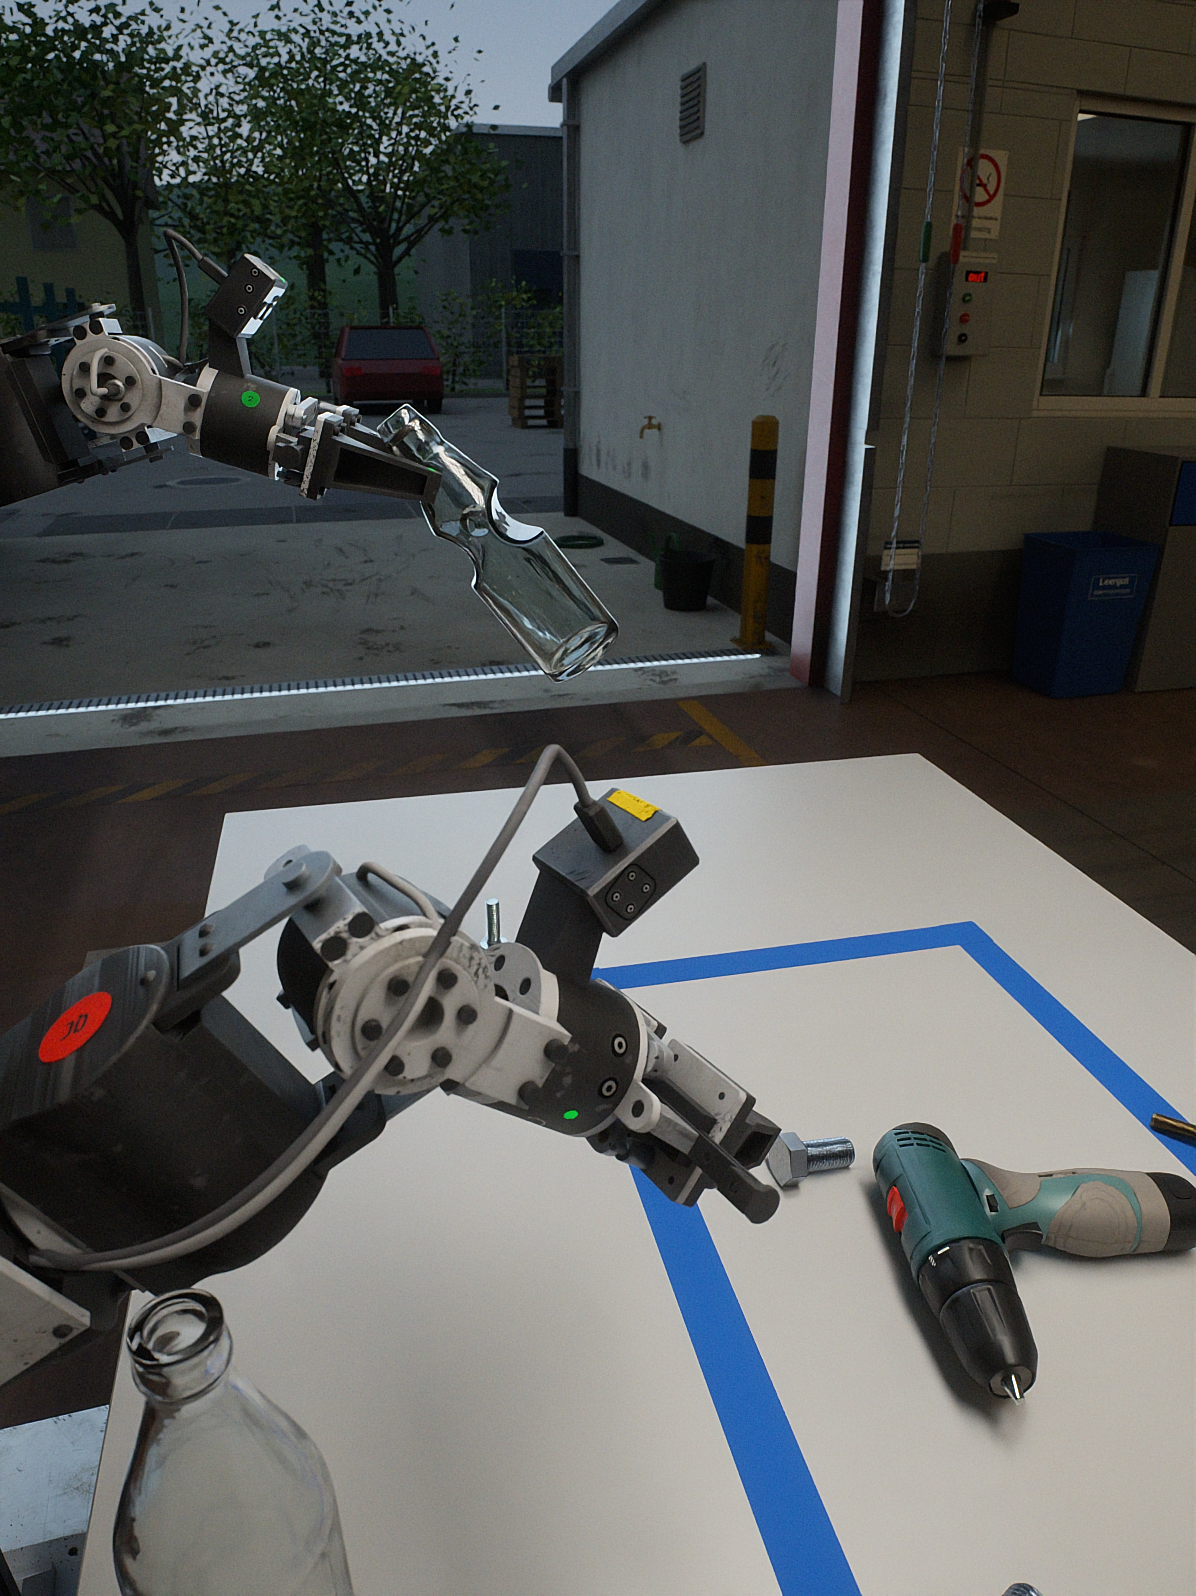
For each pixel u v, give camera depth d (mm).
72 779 3226
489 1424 503
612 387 6782
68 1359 1383
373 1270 588
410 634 4791
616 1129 377
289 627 4903
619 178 6202
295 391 627
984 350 3650
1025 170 3540
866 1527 456
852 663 3867
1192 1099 721
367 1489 472
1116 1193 583
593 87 6486
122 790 3147
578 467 7791
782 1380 525
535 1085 334
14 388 605
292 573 6012
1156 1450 486
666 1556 445
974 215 3552
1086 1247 579
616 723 3709
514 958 367
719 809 1167
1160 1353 536
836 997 837
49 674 4229
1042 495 4062
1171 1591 427
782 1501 467
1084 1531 452
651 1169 380
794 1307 566
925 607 4116
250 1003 824
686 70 5062
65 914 2472
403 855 1061
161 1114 299
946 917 952
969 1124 700
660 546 6177
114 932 2400
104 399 597
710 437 5299
